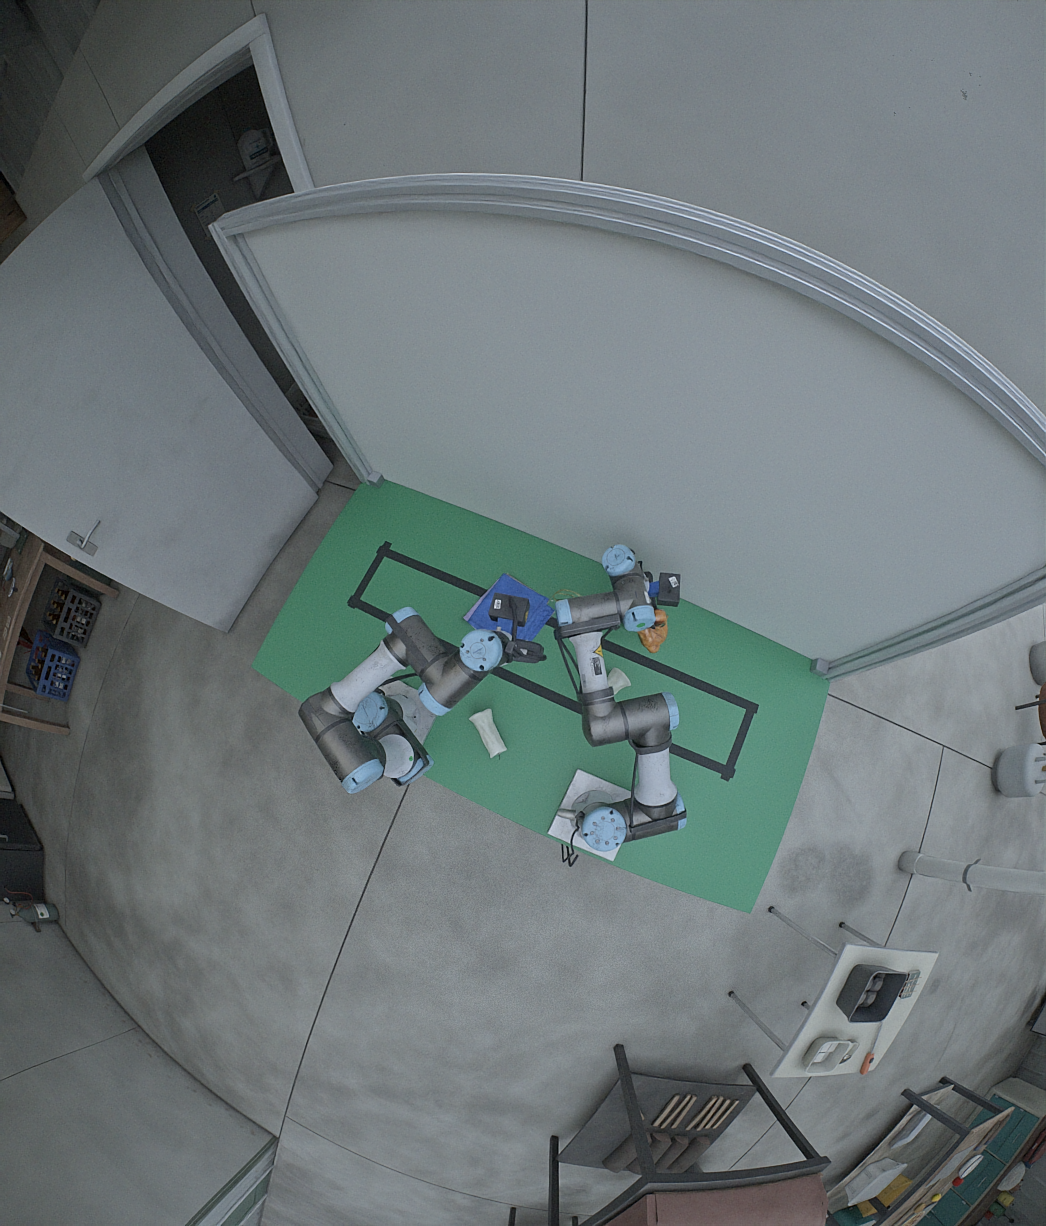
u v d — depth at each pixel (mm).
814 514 637
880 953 916
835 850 1577
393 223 425
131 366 826
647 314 457
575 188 307
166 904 1455
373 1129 1112
